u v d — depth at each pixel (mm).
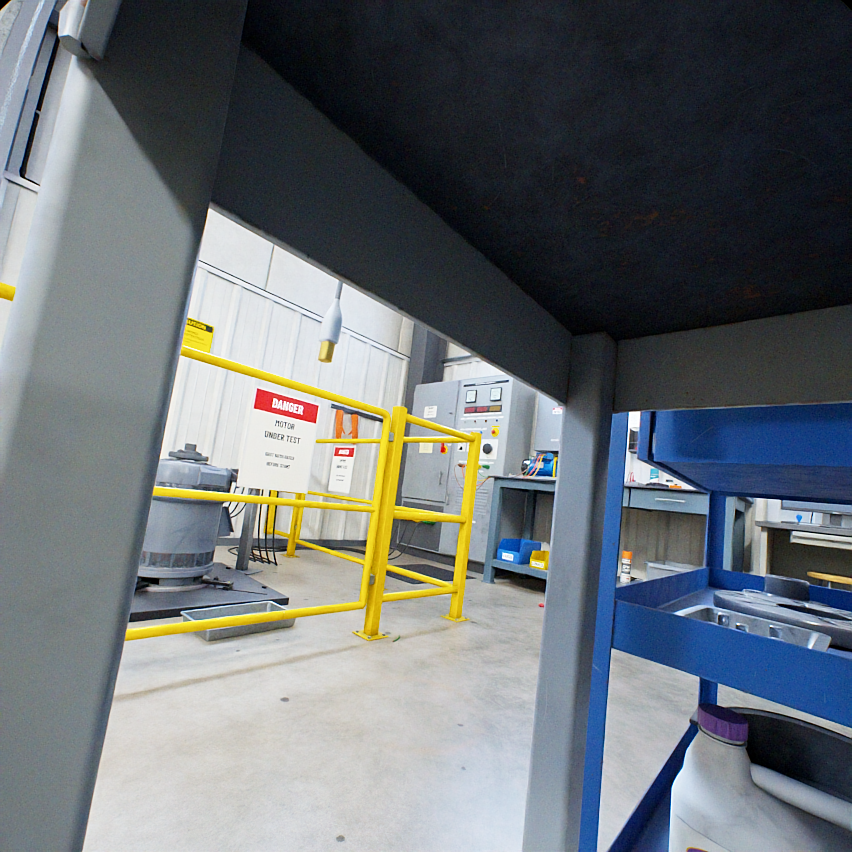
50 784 112
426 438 2680
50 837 112
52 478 110
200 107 135
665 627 430
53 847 112
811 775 856
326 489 4422
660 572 2722
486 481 4018
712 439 542
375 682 1418
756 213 237
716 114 184
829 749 850
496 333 324
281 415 1544
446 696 1382
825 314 320
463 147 217
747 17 148
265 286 4073
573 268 312
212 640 1583
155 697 1155
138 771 876
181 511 2025
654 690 1650
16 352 106
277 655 1532
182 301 133
